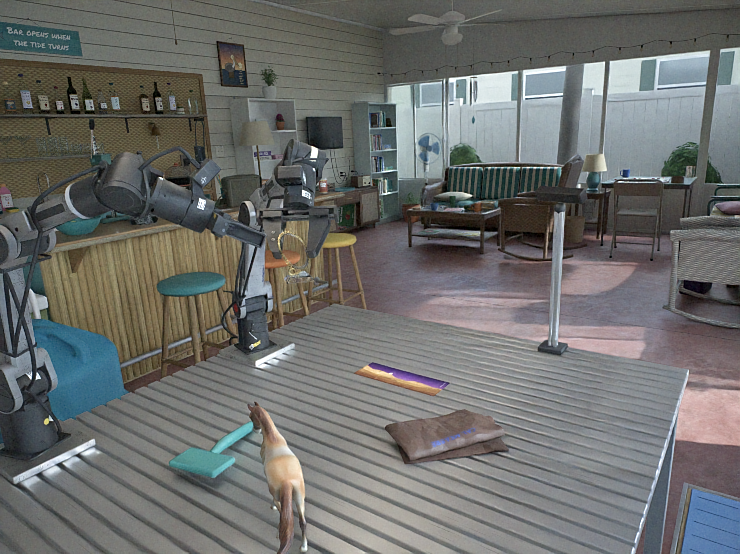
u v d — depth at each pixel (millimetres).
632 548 727
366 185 7757
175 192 816
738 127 7404
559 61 6879
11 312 886
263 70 6349
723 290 4366
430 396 1170
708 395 2720
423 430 991
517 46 7129
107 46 4818
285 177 925
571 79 7691
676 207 6541
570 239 6394
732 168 7555
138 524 816
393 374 1283
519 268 5334
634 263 5325
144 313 3204
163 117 5221
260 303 1406
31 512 854
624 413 1066
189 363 3404
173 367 3354
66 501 877
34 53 4335
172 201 811
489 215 6005
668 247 5932
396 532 776
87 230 2790
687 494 833
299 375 1302
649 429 1007
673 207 6559
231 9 5878
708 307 3988
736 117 7390
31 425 975
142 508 852
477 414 1040
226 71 5883
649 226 6761
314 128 7007
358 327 1608
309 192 986
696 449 2280
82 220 2922
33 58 4340
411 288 4818
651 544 1350
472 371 1281
